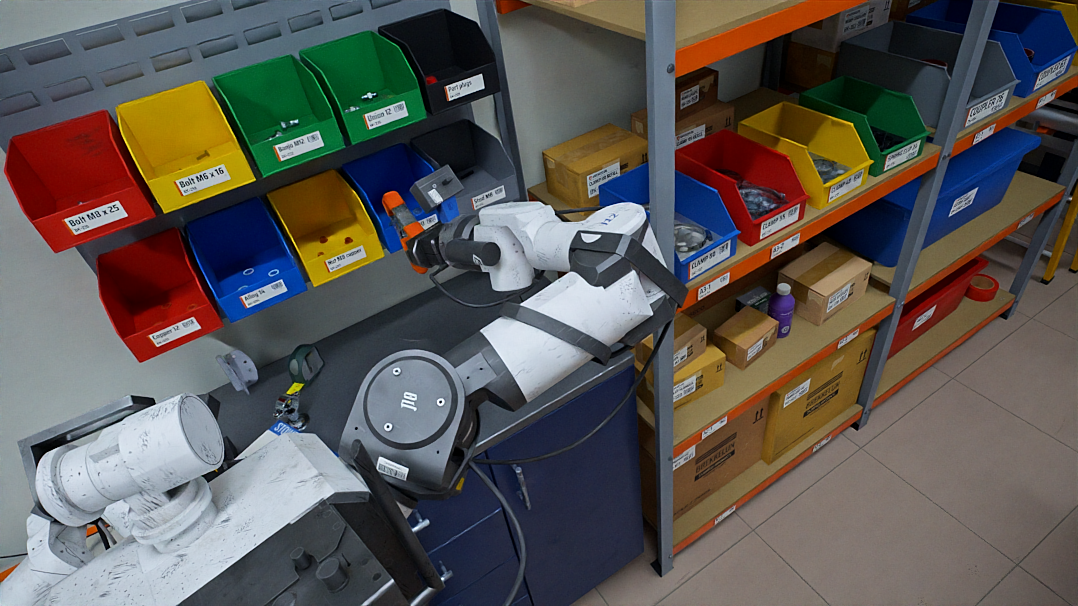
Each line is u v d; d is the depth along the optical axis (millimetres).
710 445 1717
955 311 2331
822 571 1794
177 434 472
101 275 1078
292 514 509
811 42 1731
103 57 983
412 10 1198
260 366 1423
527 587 1558
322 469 555
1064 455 1969
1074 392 2140
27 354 1152
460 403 558
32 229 1061
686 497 1801
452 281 1566
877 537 1848
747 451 1871
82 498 471
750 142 1344
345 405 1289
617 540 1677
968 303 2354
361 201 1234
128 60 1002
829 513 1923
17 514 1291
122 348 1239
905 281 1725
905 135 1457
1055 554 1748
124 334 1037
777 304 1635
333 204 1295
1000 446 2021
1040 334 2350
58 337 1166
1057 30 1639
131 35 989
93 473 470
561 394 1237
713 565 1846
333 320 1466
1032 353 2288
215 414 878
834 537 1864
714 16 951
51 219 884
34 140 980
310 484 535
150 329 1034
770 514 1945
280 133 1097
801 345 1674
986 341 2358
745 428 1784
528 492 1336
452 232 958
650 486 1738
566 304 632
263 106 1132
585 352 639
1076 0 1791
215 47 1051
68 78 973
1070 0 1803
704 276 1215
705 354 1544
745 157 1382
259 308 1119
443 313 1475
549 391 1247
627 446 1462
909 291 1785
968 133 1501
